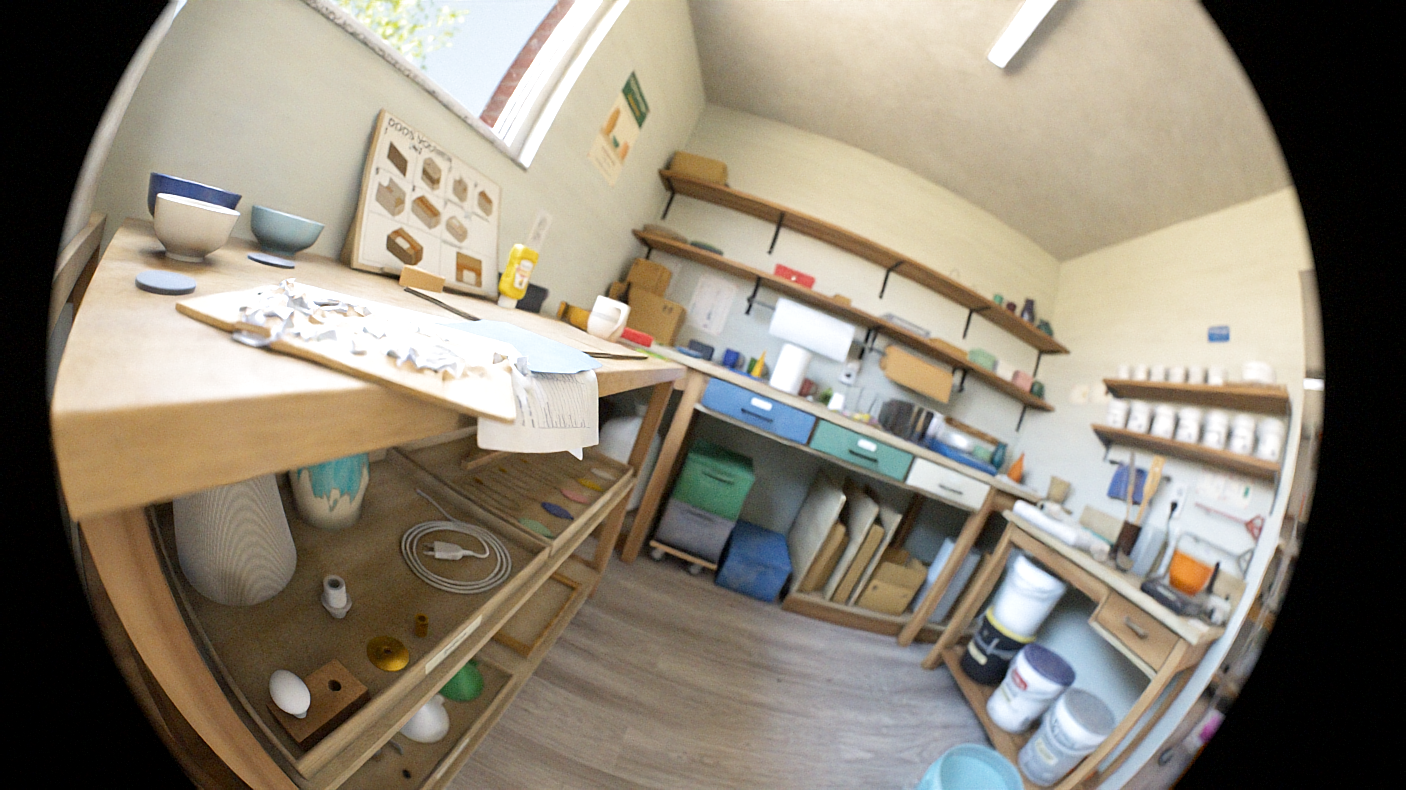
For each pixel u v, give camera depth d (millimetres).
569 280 1495
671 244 1861
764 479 2081
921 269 1712
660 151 1782
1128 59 321
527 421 246
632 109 1326
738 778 617
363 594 330
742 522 1884
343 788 174
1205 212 439
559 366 353
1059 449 1454
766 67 1533
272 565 236
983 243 1839
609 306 935
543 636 794
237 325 95
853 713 914
